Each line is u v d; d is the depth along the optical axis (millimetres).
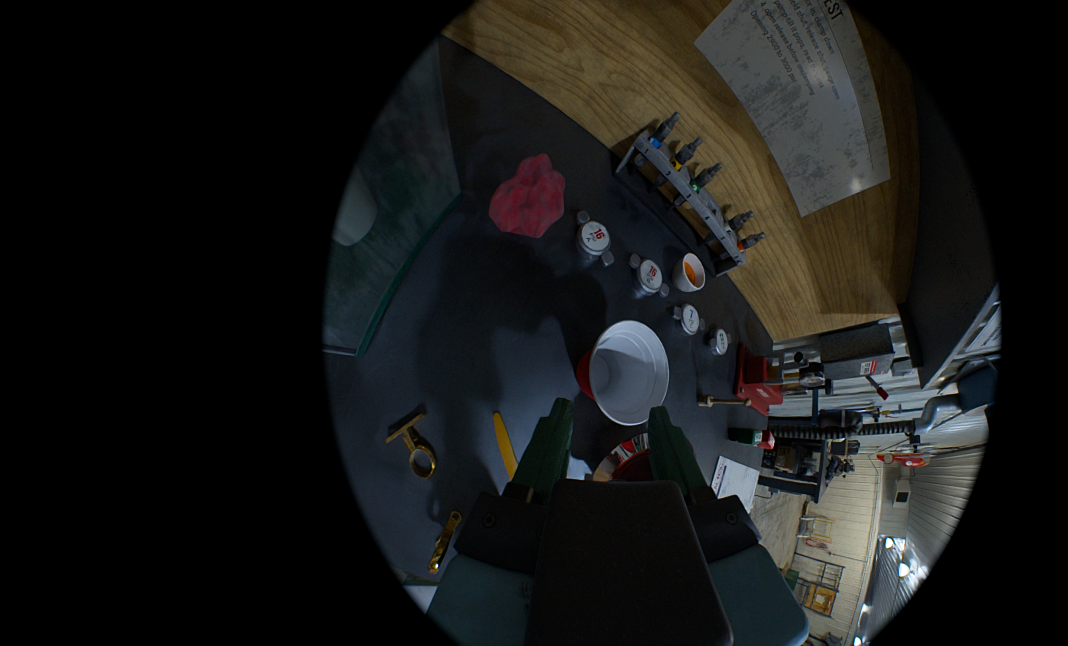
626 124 266
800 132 187
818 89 126
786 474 2521
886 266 261
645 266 305
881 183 165
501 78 162
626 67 180
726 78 167
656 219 368
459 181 141
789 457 1988
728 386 439
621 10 106
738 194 325
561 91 214
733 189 320
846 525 3358
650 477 196
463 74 111
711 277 459
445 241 135
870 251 265
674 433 106
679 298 373
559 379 216
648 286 303
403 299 98
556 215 228
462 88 117
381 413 68
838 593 2221
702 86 188
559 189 214
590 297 259
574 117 260
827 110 141
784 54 111
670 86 198
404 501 63
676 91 203
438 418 114
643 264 303
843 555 2868
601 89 213
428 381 113
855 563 2429
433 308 124
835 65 89
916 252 187
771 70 136
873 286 318
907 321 269
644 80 196
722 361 435
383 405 71
